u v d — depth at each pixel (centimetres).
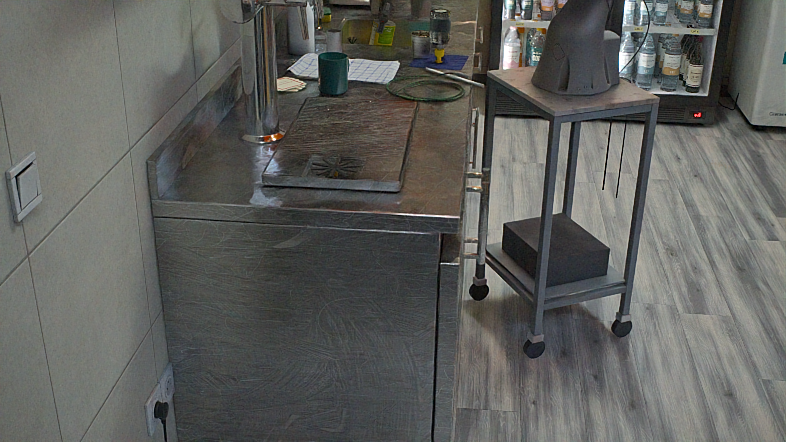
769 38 472.6
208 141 225.7
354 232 193.4
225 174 207.6
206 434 220.9
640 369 297.7
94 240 167.6
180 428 220.9
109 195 173.4
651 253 369.9
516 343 310.5
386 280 197.6
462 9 354.1
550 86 280.0
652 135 282.7
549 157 271.9
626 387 288.9
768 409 279.3
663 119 500.9
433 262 194.6
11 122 135.0
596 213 402.8
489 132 306.8
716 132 496.4
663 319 325.2
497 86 295.1
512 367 297.9
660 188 428.0
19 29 135.7
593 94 278.8
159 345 206.5
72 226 158.0
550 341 311.8
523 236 310.7
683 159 460.7
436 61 287.5
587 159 458.8
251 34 214.4
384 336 203.8
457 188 202.3
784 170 449.9
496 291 341.3
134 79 182.6
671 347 309.3
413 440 215.4
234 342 208.5
